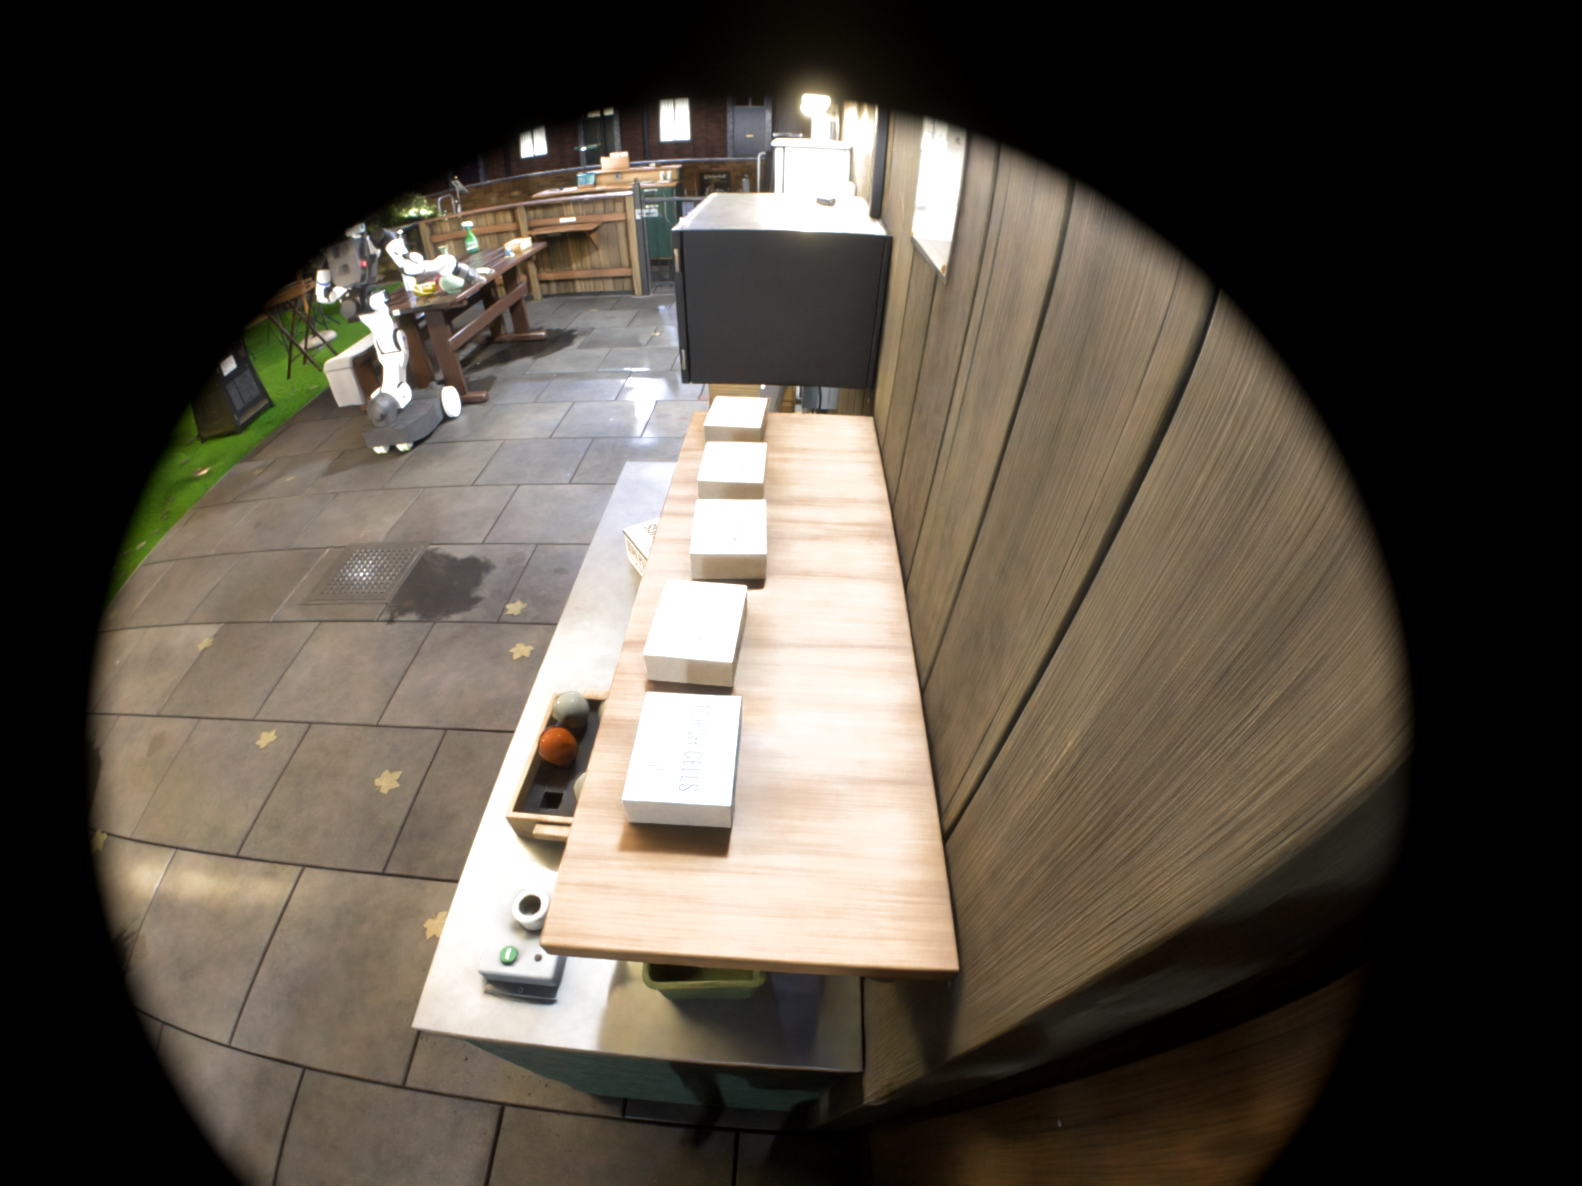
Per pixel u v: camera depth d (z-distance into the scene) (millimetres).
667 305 5385
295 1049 1431
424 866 1777
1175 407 178
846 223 752
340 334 5546
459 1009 704
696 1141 1345
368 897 1710
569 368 4310
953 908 397
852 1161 1317
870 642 549
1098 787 225
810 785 452
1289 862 131
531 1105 1385
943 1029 398
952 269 434
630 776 418
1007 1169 549
